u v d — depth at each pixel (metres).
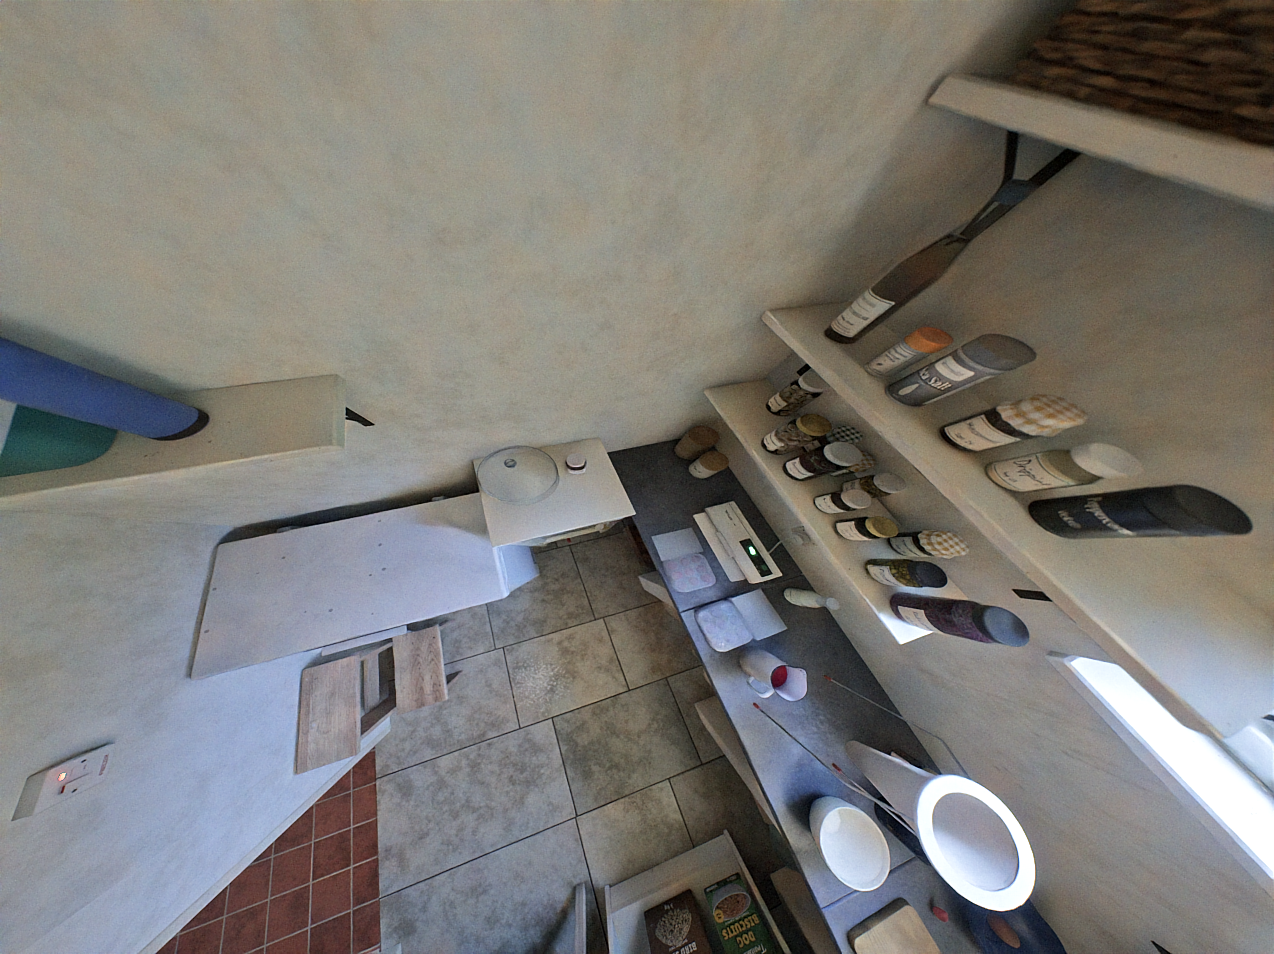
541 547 1.762
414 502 1.244
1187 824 0.429
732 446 1.146
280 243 0.290
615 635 1.558
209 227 0.267
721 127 0.286
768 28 0.234
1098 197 0.335
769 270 0.477
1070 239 0.359
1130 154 0.220
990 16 0.257
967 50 0.275
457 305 0.403
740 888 1.062
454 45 0.207
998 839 0.480
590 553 1.763
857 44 0.254
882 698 0.848
